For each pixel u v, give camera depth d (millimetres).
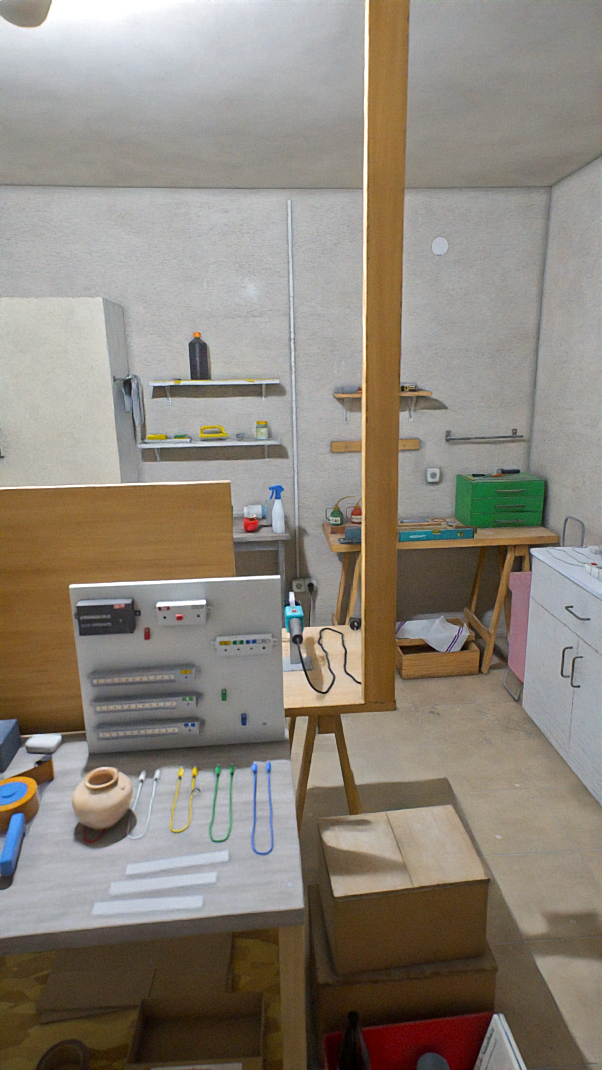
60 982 1568
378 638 1666
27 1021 1497
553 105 2292
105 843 1260
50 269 3248
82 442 3031
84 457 3050
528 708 3008
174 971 1585
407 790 2589
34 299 2857
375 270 1433
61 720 1650
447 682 3448
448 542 3271
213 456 3555
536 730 2993
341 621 3876
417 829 1689
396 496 1571
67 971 1595
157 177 3019
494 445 3673
